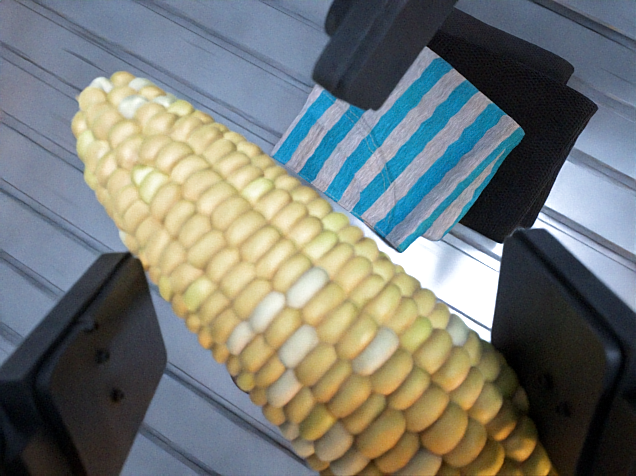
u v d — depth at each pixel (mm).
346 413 78
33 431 61
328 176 319
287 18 338
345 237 91
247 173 90
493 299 305
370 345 79
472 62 299
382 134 306
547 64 302
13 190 360
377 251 93
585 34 315
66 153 359
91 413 72
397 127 302
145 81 106
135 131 94
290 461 308
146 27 349
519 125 295
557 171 300
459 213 299
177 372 334
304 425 82
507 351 93
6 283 341
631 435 57
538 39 318
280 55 336
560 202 307
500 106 297
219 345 90
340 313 80
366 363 78
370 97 92
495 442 78
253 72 337
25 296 338
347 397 77
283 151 325
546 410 77
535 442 79
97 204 339
